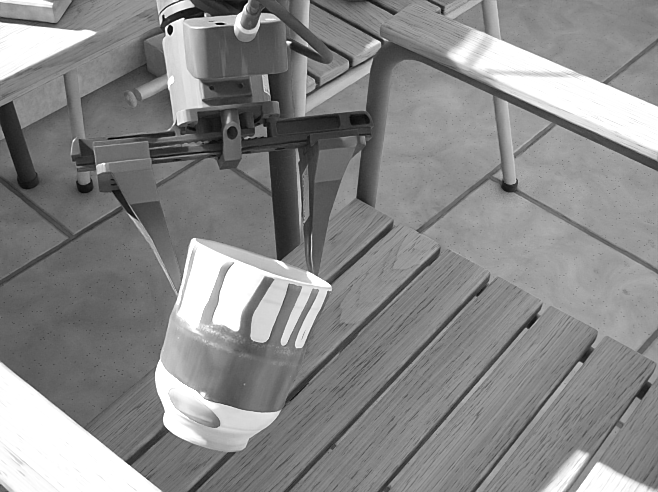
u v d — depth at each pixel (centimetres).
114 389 137.4
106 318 146.7
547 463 79.1
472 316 90.2
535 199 167.3
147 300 149.4
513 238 160.4
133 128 179.3
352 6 128.1
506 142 159.6
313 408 82.6
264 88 54.8
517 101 80.3
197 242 50.4
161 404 82.6
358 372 85.3
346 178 170.4
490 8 138.6
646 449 80.2
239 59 46.4
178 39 53.9
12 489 51.6
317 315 51.1
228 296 48.6
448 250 96.2
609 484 77.8
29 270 153.4
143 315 147.2
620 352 87.5
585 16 209.3
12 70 67.0
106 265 154.5
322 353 86.8
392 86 190.0
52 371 139.5
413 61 196.1
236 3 53.2
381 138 96.1
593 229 162.3
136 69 192.5
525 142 178.3
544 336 88.6
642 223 163.5
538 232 161.6
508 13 209.6
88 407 135.1
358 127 57.0
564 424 81.8
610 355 87.2
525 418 82.2
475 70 79.7
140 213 52.7
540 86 77.7
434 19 84.5
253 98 53.9
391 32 83.4
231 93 53.1
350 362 86.1
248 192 167.3
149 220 52.9
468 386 84.6
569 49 200.2
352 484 77.4
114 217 162.3
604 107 75.9
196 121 52.5
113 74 189.0
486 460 79.2
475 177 171.2
